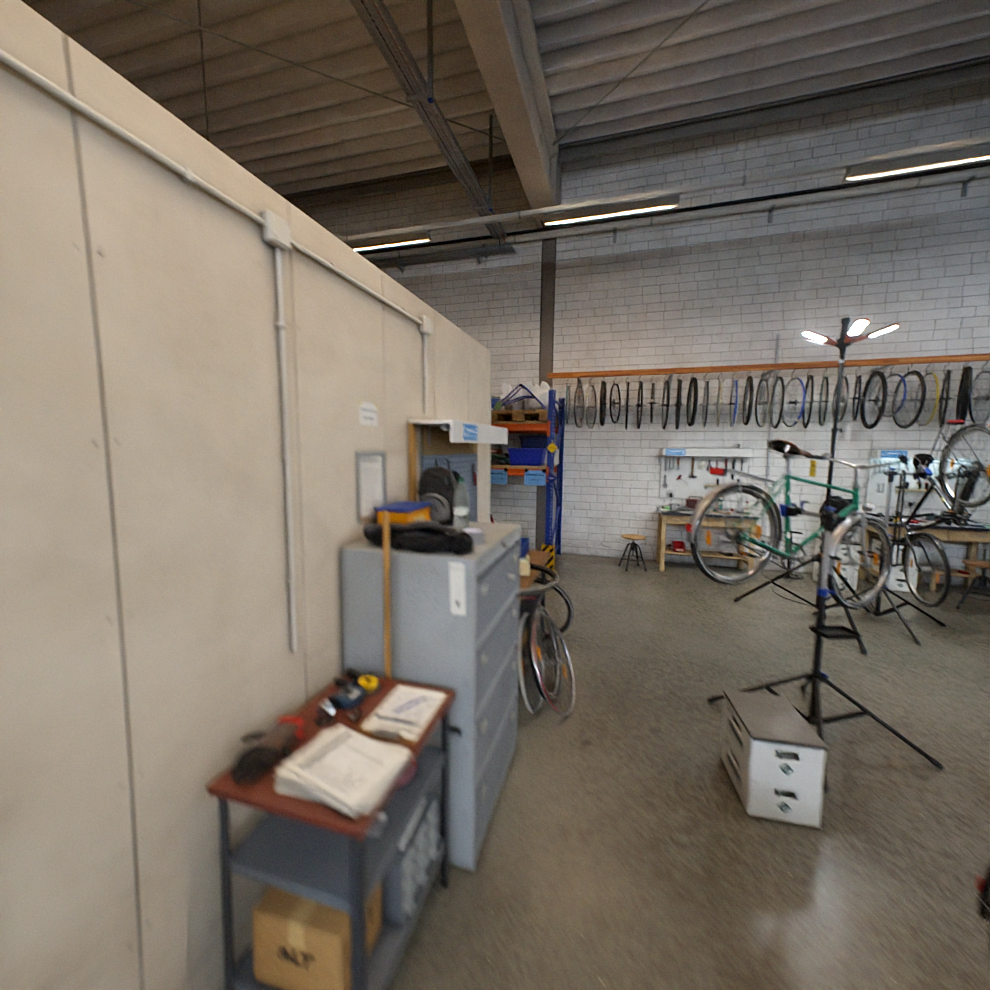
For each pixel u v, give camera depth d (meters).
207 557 1.283
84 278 0.975
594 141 6.145
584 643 3.935
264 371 1.456
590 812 2.134
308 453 1.674
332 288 1.775
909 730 2.808
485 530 2.289
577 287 6.752
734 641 4.022
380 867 1.264
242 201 1.355
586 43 4.854
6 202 0.856
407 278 7.533
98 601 1.023
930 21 4.557
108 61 5.194
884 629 4.353
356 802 1.150
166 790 1.201
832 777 2.394
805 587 5.616
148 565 1.125
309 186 7.396
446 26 4.665
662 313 6.449
